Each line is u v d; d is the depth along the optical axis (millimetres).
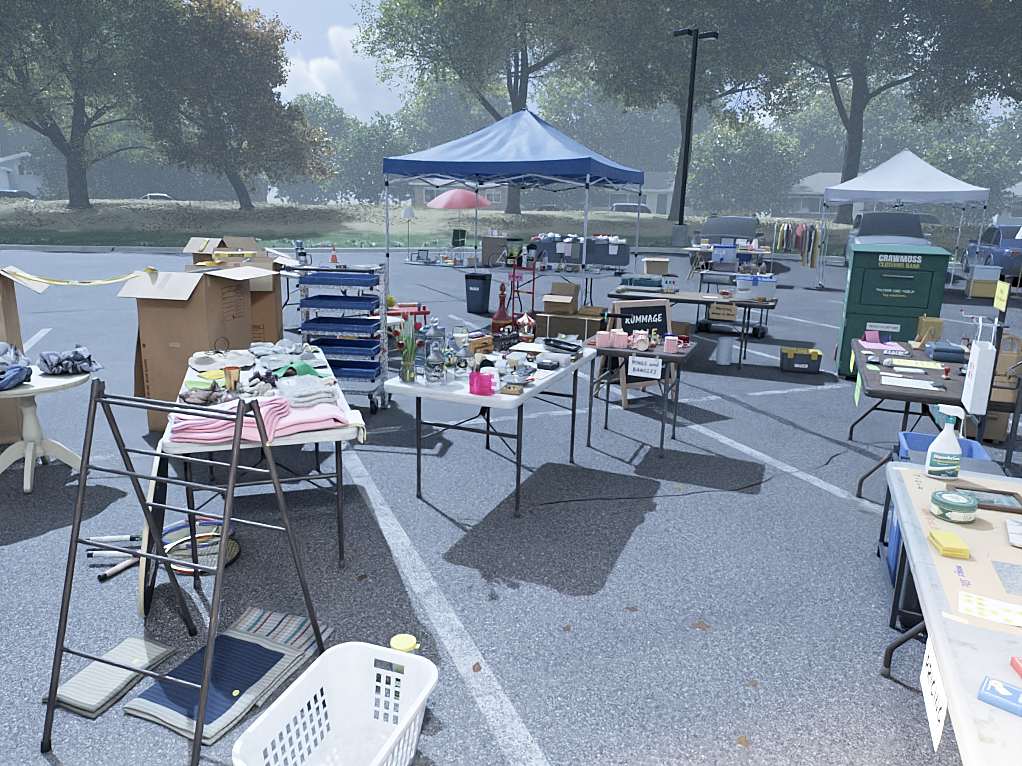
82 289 13146
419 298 13143
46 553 3383
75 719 2313
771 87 34918
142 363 5092
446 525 3788
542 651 2729
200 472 4439
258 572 3258
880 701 2500
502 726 2329
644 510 4045
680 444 5218
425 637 2798
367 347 6027
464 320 10710
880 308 7203
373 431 5332
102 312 10561
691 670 2640
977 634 1613
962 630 1627
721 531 3803
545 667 2634
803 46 34902
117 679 2482
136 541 3523
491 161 9532
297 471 4497
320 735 2269
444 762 2172
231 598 3039
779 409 6234
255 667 2547
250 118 33484
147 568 2673
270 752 1971
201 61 31435
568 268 10726
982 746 1271
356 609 2980
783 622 2968
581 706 2433
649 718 2384
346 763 2153
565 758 2200
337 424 2953
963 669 1486
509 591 3151
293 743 2067
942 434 2553
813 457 5013
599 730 2323
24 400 4160
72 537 2194
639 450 5063
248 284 5466
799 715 2418
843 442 5365
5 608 2925
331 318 6015
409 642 2416
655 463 4809
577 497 4203
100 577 3146
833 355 8739
